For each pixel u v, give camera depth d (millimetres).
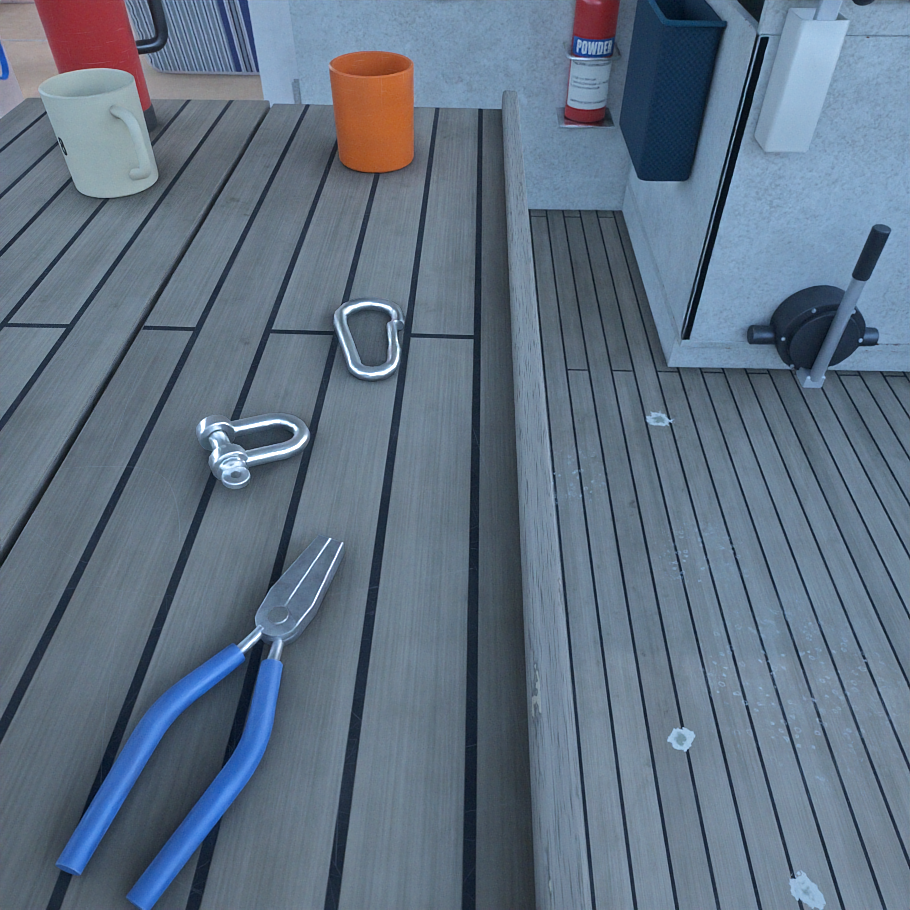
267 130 838
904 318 1576
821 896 945
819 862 974
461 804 310
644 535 1375
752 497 1444
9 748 324
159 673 351
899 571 1315
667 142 1526
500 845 298
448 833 301
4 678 348
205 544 408
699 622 1239
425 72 2071
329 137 826
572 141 2188
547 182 2275
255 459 440
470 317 571
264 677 338
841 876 962
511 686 349
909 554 1343
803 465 1508
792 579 1303
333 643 364
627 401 1654
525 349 505
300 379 513
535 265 2083
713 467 1504
